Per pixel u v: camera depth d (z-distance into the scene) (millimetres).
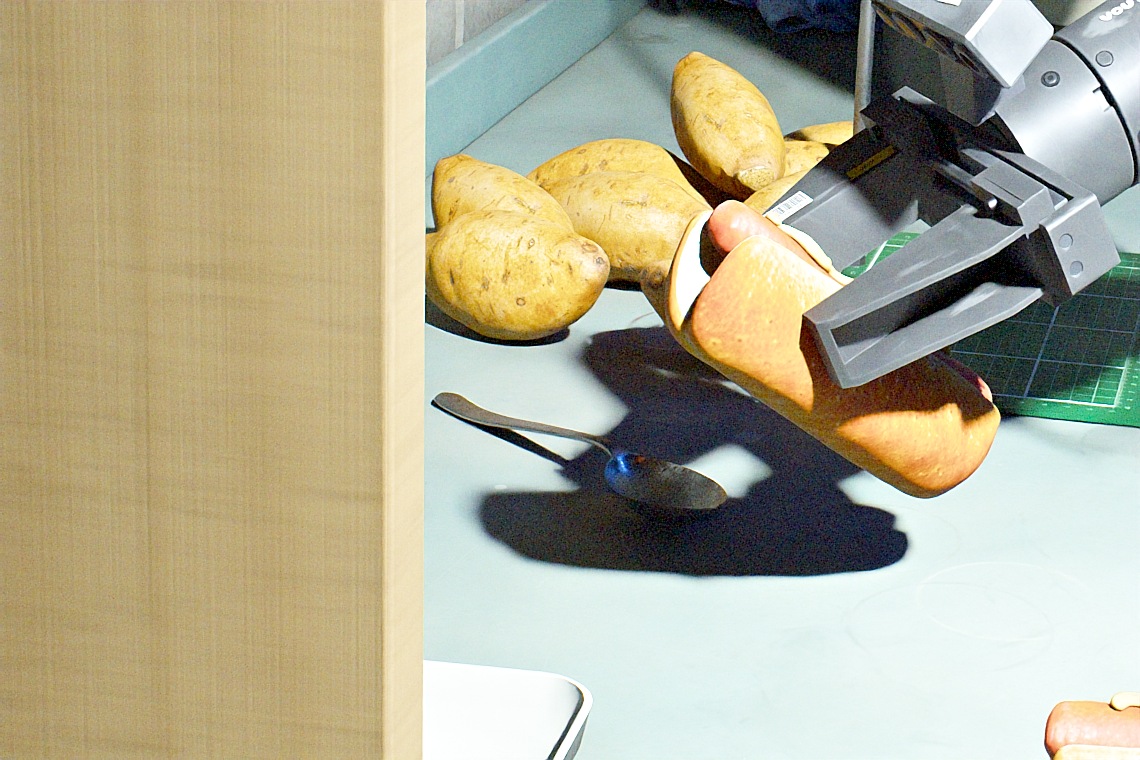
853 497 1087
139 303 469
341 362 466
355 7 454
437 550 1017
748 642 956
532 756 861
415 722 491
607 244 1299
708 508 1028
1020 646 964
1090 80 949
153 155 464
